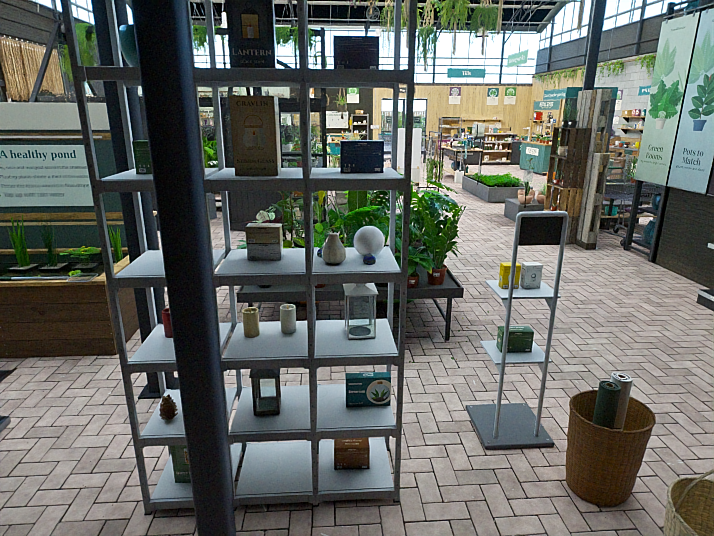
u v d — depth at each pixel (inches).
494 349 108.72
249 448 101.88
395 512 89.22
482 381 133.02
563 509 90.09
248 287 151.20
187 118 54.21
